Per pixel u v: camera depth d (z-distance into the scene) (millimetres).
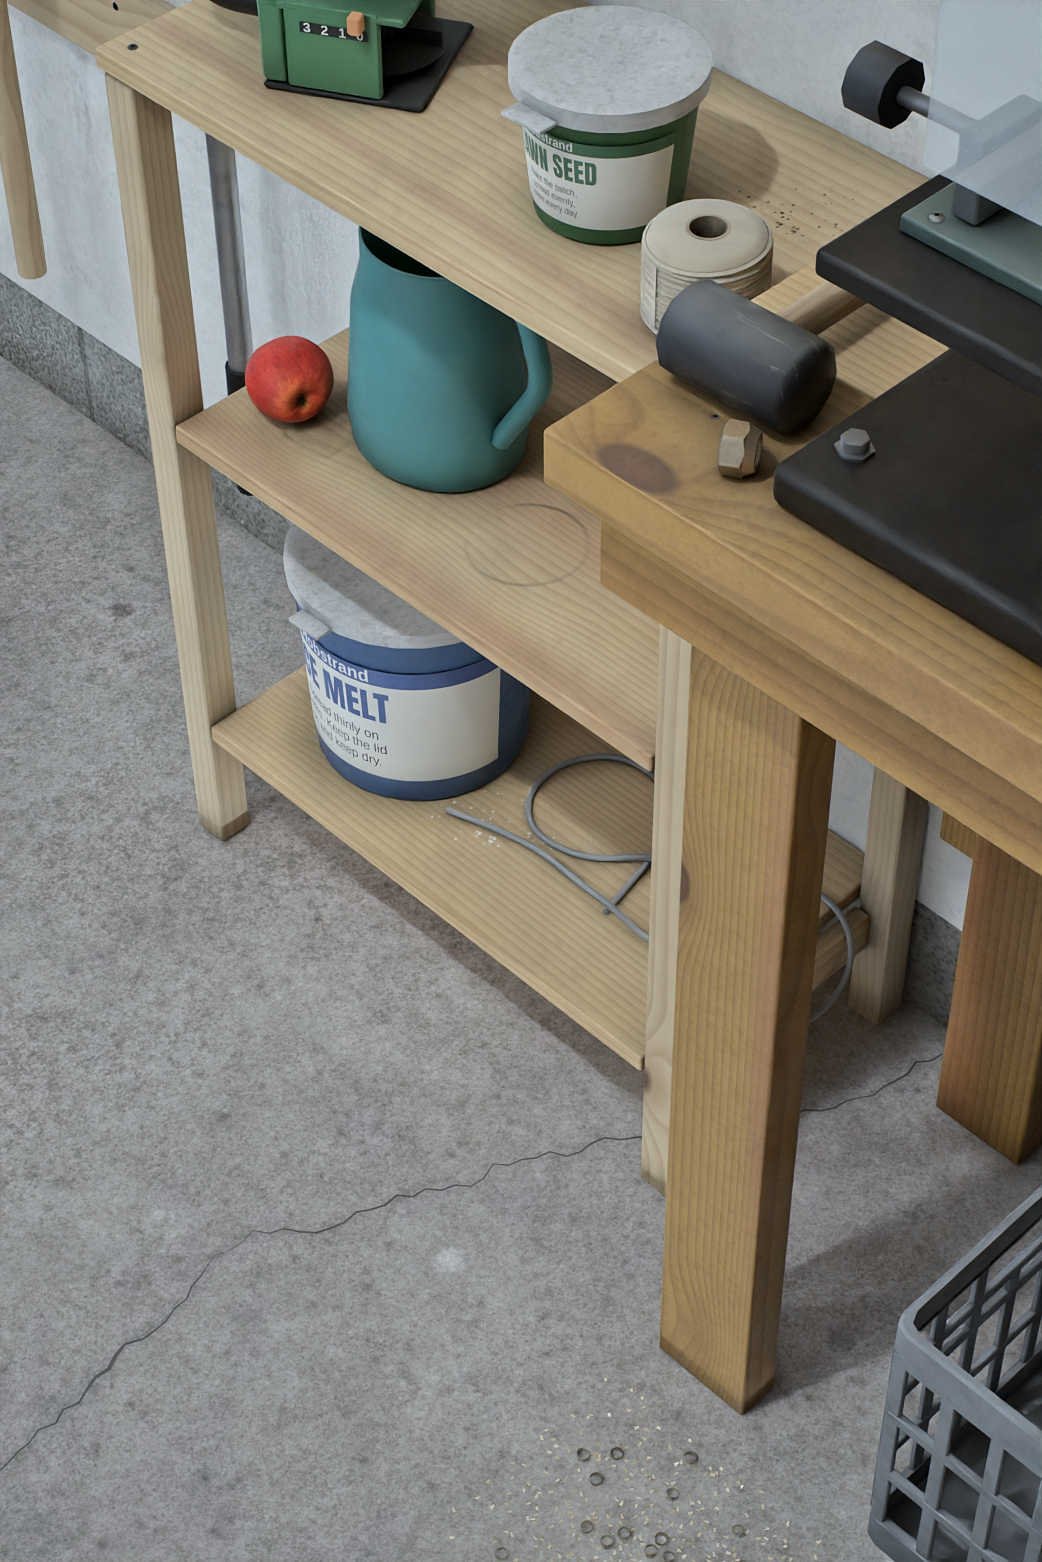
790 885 1752
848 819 2379
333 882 2567
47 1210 2317
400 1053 2427
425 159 1943
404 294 2086
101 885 2568
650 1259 2275
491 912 2336
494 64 2027
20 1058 2429
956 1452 2141
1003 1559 1971
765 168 1930
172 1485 2137
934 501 1466
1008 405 1521
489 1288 2257
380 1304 2248
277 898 2554
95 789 2654
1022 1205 1975
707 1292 2106
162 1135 2369
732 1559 2088
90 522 2924
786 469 1488
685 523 1505
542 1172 2336
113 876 2576
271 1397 2190
